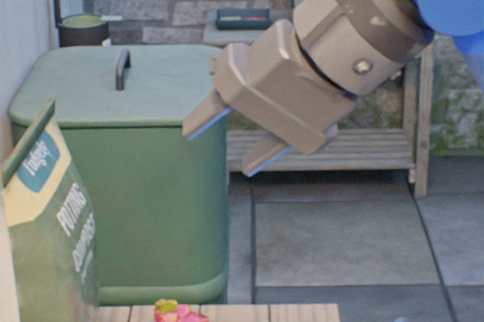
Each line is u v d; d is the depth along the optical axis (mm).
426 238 3700
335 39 793
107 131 1646
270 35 841
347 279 3437
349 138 4168
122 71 1748
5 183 1207
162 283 1754
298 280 3434
